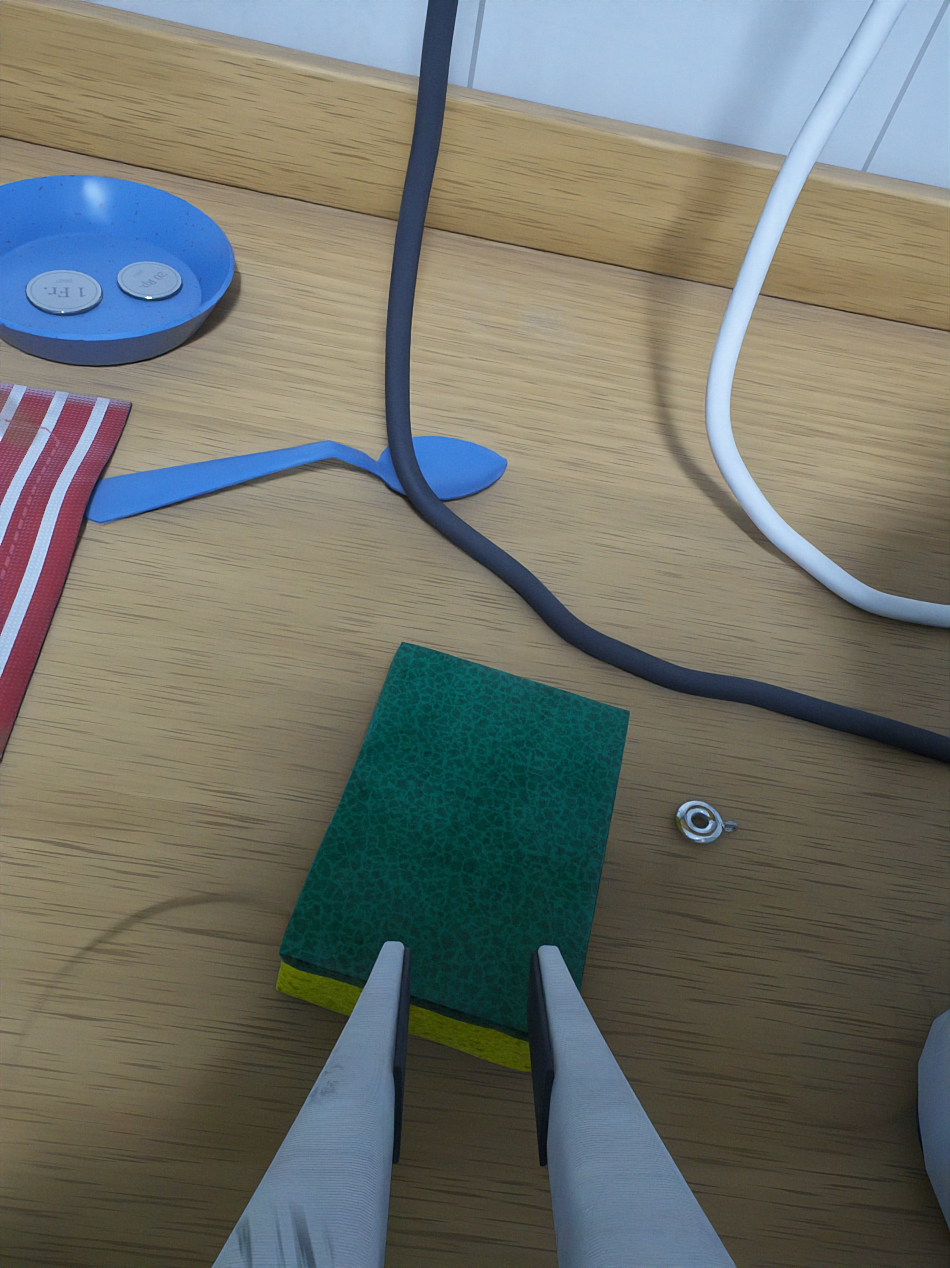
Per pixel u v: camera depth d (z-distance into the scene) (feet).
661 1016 0.694
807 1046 0.699
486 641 0.874
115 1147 0.592
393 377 0.890
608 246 1.268
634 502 1.018
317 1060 0.640
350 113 1.167
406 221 0.829
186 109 1.182
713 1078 0.674
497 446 1.036
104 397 0.983
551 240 1.268
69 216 1.110
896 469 1.125
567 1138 0.420
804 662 0.921
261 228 1.210
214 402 1.005
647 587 0.947
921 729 0.867
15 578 0.823
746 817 0.806
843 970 0.739
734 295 0.874
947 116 1.155
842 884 0.783
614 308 1.232
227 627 0.837
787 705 0.862
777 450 1.110
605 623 0.910
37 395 0.959
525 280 1.237
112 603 0.832
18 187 1.075
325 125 1.181
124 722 0.766
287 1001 0.659
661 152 1.171
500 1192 0.611
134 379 1.006
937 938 0.768
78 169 1.220
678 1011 0.699
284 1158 0.398
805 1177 0.646
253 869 0.710
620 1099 0.435
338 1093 0.432
